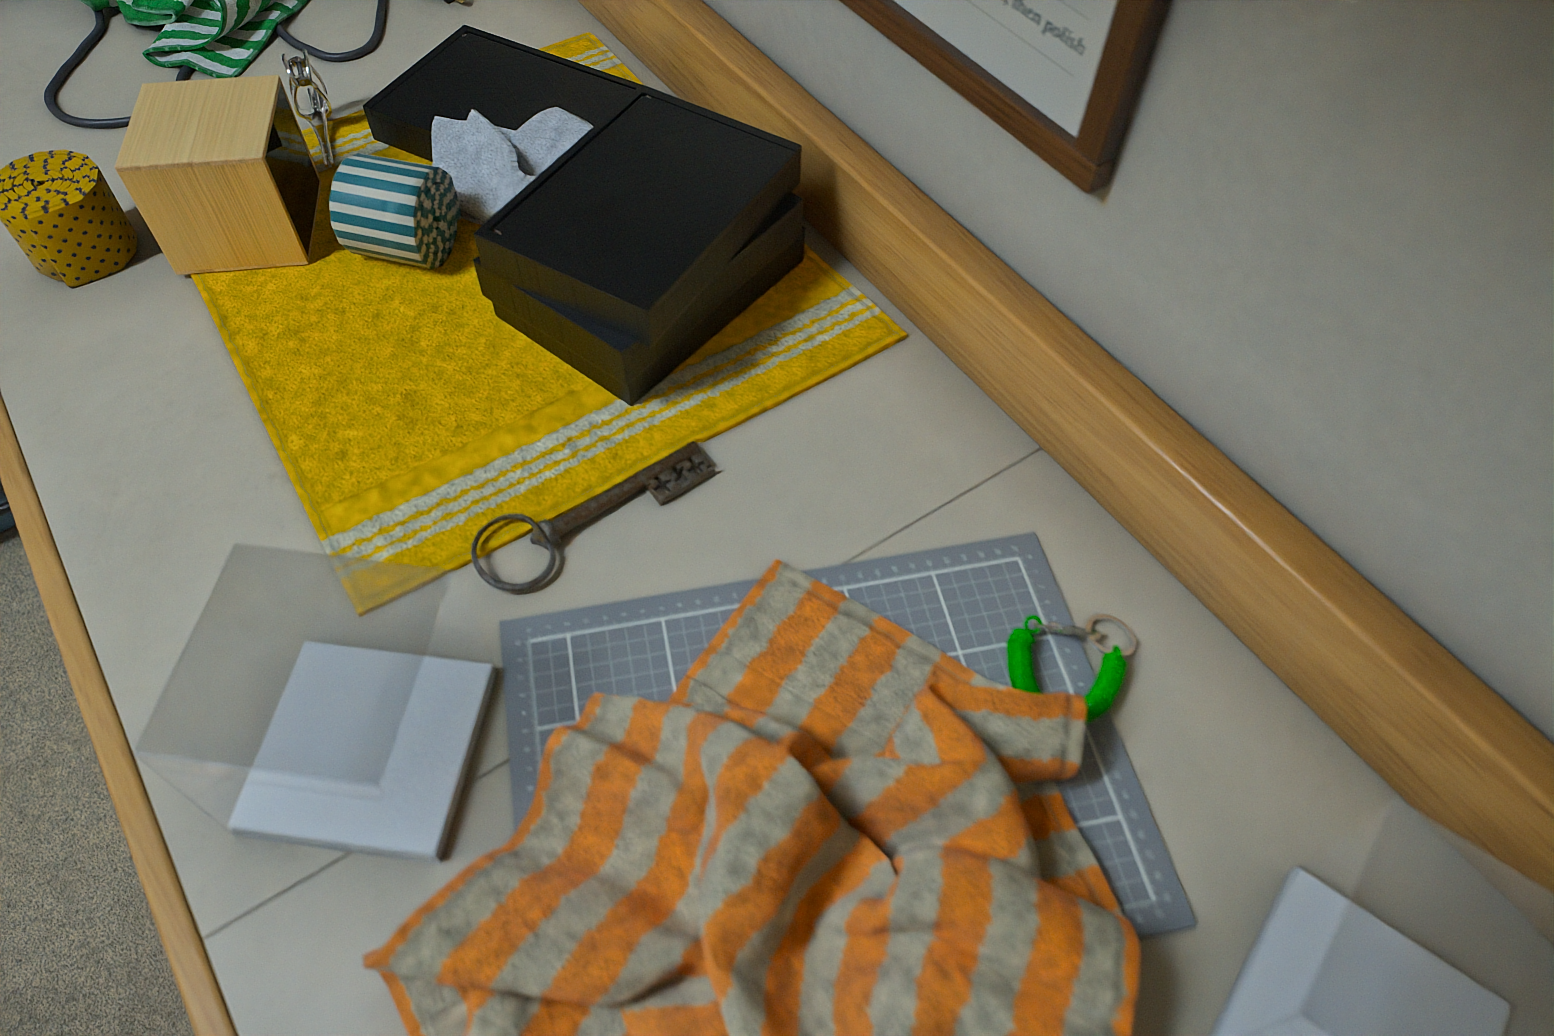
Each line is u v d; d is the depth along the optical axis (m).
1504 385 0.413
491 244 0.604
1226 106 0.459
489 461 0.621
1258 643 0.558
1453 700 0.477
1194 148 0.483
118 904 1.340
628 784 0.479
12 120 0.796
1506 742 0.466
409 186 0.660
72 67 0.831
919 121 0.641
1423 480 0.463
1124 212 0.537
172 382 0.654
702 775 0.473
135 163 0.632
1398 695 0.493
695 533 0.601
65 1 0.888
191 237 0.677
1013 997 0.425
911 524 0.609
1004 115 0.555
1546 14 0.343
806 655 0.552
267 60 0.846
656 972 0.436
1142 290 0.552
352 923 0.478
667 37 0.797
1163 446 0.555
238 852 0.494
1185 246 0.514
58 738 1.462
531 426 0.636
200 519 0.598
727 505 0.612
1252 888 0.497
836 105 0.706
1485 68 0.366
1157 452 0.555
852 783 0.473
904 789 0.465
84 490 0.607
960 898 0.431
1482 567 0.458
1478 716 0.472
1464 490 0.448
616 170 0.641
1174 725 0.542
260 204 0.665
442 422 0.636
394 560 0.581
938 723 0.482
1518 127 0.365
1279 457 0.526
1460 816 0.495
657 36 0.810
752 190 0.634
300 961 0.468
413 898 0.484
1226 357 0.525
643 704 0.513
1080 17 0.493
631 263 0.596
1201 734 0.540
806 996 0.447
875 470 0.629
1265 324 0.496
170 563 0.581
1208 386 0.544
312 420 0.635
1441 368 0.432
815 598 0.571
